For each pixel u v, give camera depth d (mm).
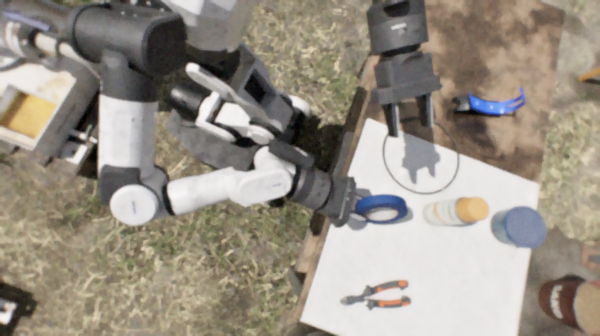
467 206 702
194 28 571
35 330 1453
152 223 1618
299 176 646
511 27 1096
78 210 1597
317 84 1905
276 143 615
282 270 1625
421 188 918
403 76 480
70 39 495
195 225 1637
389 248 866
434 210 833
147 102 530
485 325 842
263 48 1923
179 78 1825
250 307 1569
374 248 862
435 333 825
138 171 551
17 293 1481
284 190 612
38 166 1629
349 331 802
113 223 1599
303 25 1989
